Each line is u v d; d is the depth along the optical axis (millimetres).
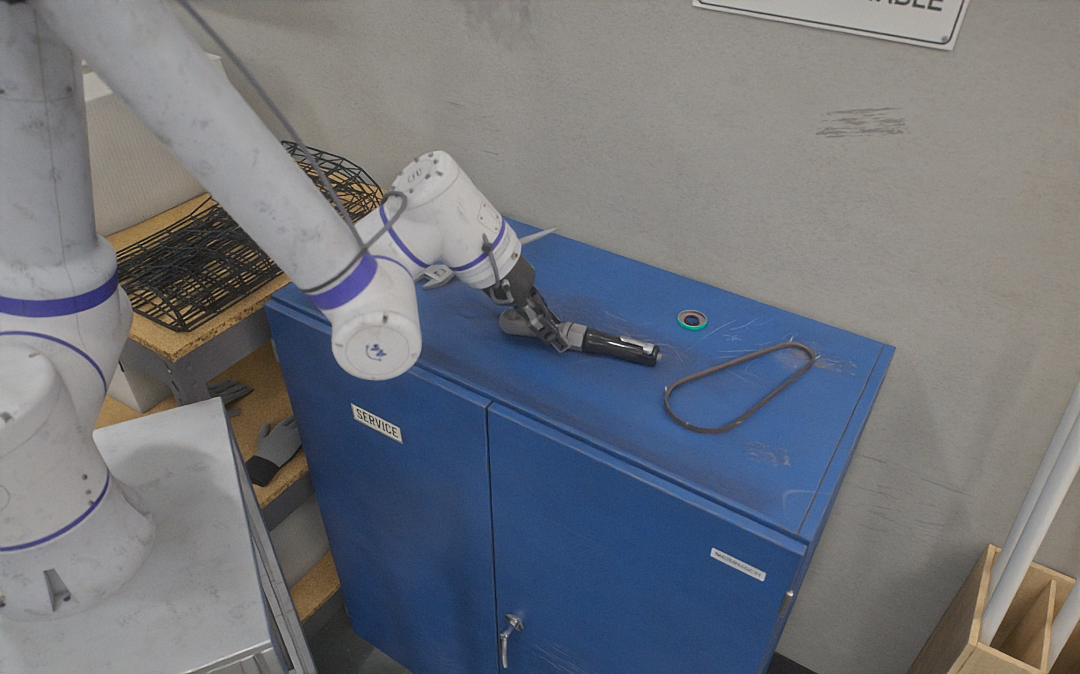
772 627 969
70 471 841
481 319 1202
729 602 989
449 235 941
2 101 745
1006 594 1127
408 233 933
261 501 1472
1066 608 1147
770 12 1038
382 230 839
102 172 1374
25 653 861
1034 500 1130
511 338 1165
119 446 1114
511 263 1000
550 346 1151
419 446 1208
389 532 1445
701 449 988
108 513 911
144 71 643
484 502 1192
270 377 1758
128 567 932
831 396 1073
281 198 745
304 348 1240
